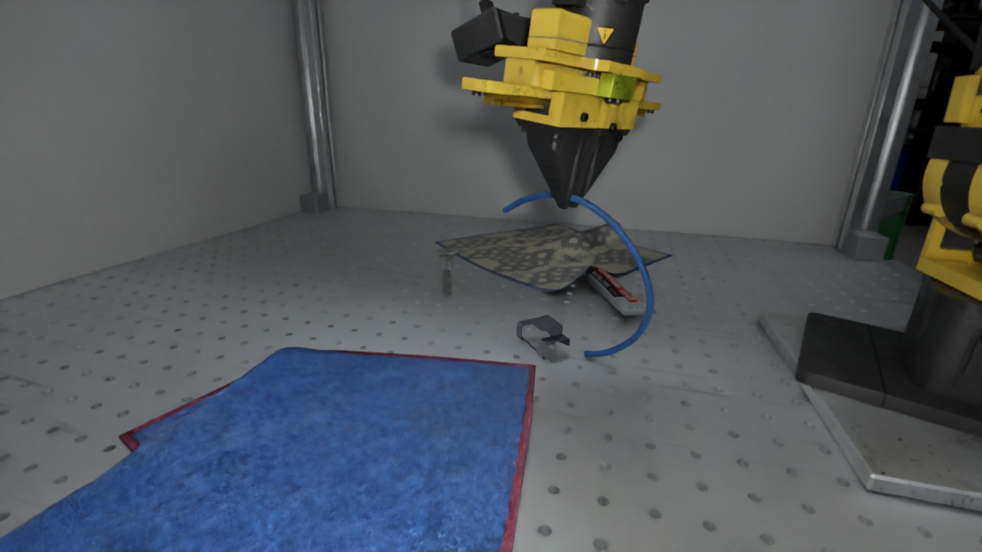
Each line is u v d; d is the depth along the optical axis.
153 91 0.578
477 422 0.278
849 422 0.266
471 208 0.860
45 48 0.462
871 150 0.613
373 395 0.303
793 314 0.444
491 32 0.306
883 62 0.598
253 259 0.591
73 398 0.299
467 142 0.821
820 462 0.250
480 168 0.829
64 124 0.487
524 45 0.305
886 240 0.608
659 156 0.733
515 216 0.839
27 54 0.448
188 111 0.628
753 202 0.713
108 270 0.542
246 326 0.407
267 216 0.796
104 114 0.525
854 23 0.605
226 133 0.694
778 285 0.523
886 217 1.498
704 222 0.745
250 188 0.752
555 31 0.233
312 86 0.833
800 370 0.307
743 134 0.687
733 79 0.668
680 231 0.761
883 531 0.206
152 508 0.209
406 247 0.655
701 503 0.222
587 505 0.221
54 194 0.485
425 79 0.806
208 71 0.651
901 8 0.566
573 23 0.238
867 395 0.283
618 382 0.326
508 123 0.788
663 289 0.506
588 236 0.644
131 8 0.539
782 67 0.646
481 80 0.233
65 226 0.499
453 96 0.801
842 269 0.585
